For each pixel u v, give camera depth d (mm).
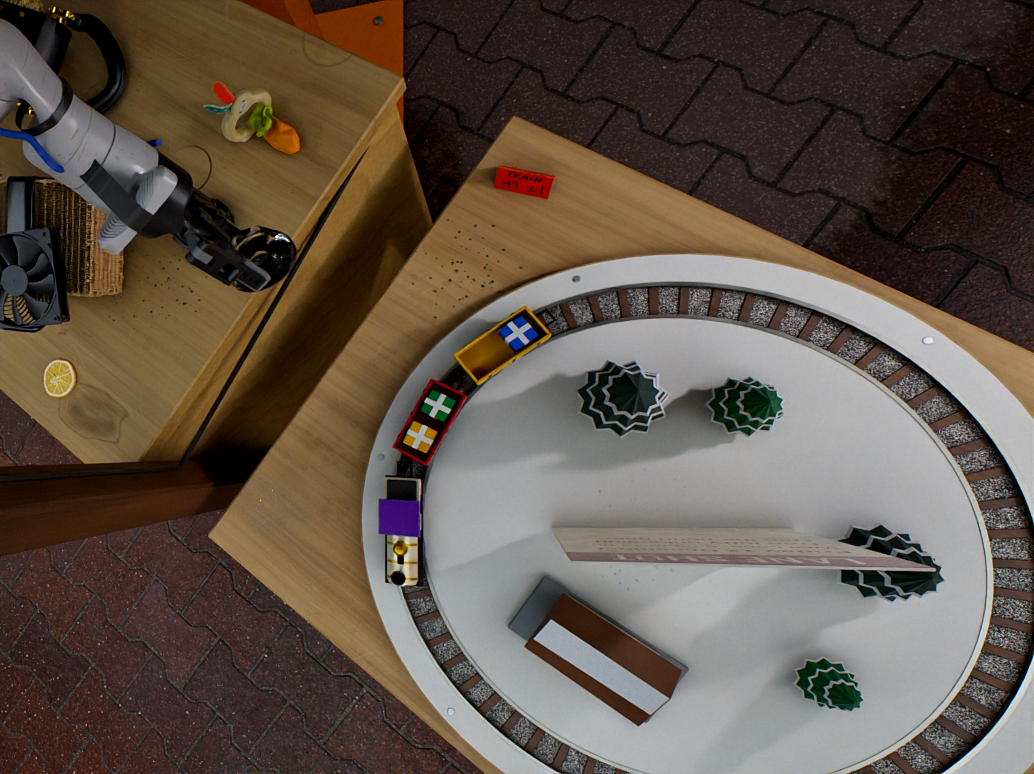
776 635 787
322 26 1854
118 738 1910
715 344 834
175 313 1028
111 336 1067
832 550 625
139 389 1040
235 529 1064
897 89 1384
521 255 942
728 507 815
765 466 805
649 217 887
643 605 838
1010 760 706
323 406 1028
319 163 963
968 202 1327
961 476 739
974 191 1325
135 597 1930
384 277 1443
